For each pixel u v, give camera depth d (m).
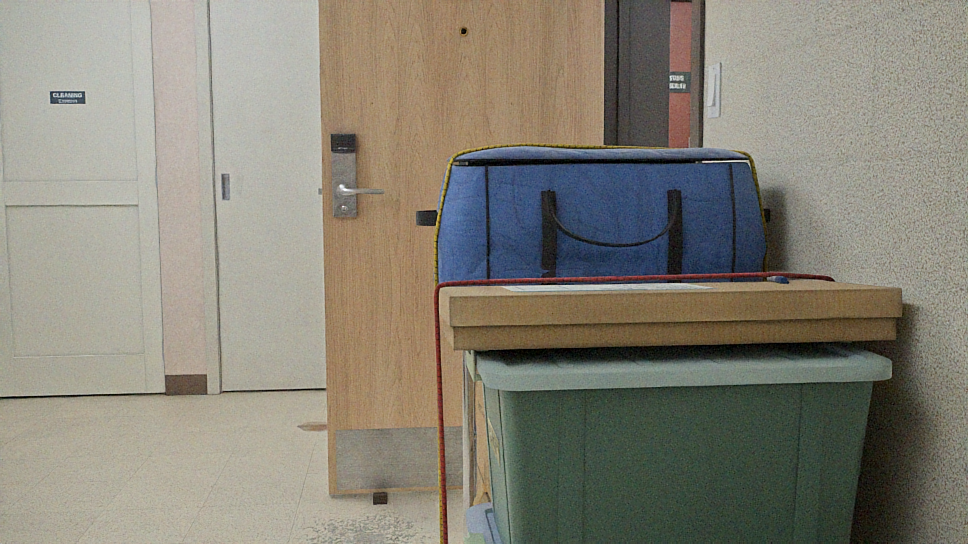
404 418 3.097
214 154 4.513
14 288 4.489
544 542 1.234
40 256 4.487
